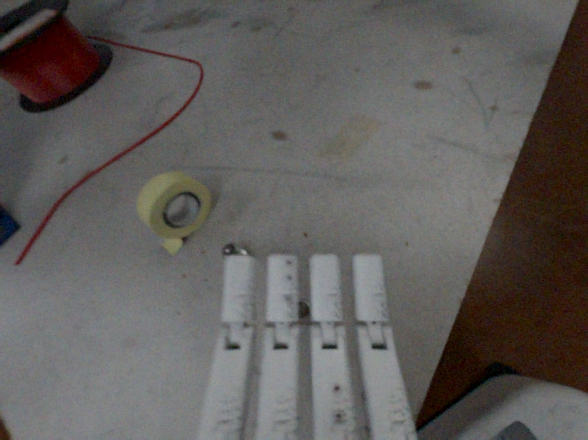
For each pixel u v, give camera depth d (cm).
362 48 29.6
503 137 20.4
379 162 21.9
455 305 15.9
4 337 22.2
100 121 34.8
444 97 23.6
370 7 33.1
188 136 29.2
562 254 89.1
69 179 30.4
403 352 15.4
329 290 10.8
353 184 21.5
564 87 119.5
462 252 17.2
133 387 17.9
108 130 33.4
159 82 36.1
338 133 24.4
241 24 38.6
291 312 10.7
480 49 25.4
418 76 25.6
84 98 38.9
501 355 80.3
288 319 10.6
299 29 34.4
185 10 45.6
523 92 21.9
